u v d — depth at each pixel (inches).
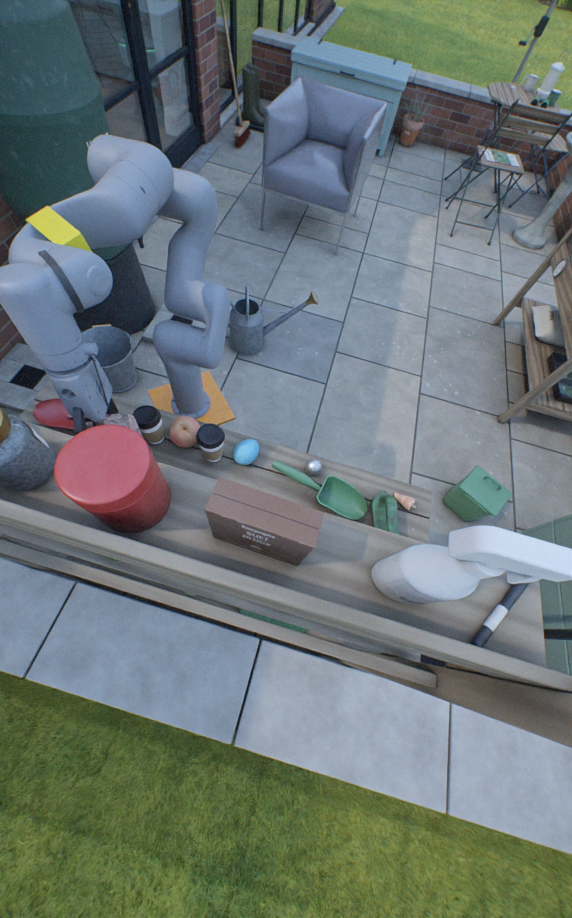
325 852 47.78
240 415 74.91
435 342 92.92
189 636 38.68
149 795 47.56
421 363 88.65
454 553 10.77
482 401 85.00
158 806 47.47
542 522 71.37
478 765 36.30
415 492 34.60
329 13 238.39
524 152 146.15
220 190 115.28
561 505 73.80
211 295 29.81
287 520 13.41
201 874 45.32
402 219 120.14
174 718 35.18
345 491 32.80
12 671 35.42
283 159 92.52
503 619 17.25
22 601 38.38
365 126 84.82
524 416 84.32
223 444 31.33
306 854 47.29
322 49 126.33
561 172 138.04
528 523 70.88
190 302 30.15
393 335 92.29
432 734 37.09
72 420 33.56
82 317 76.41
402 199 126.64
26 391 69.72
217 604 46.86
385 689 38.51
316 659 39.08
